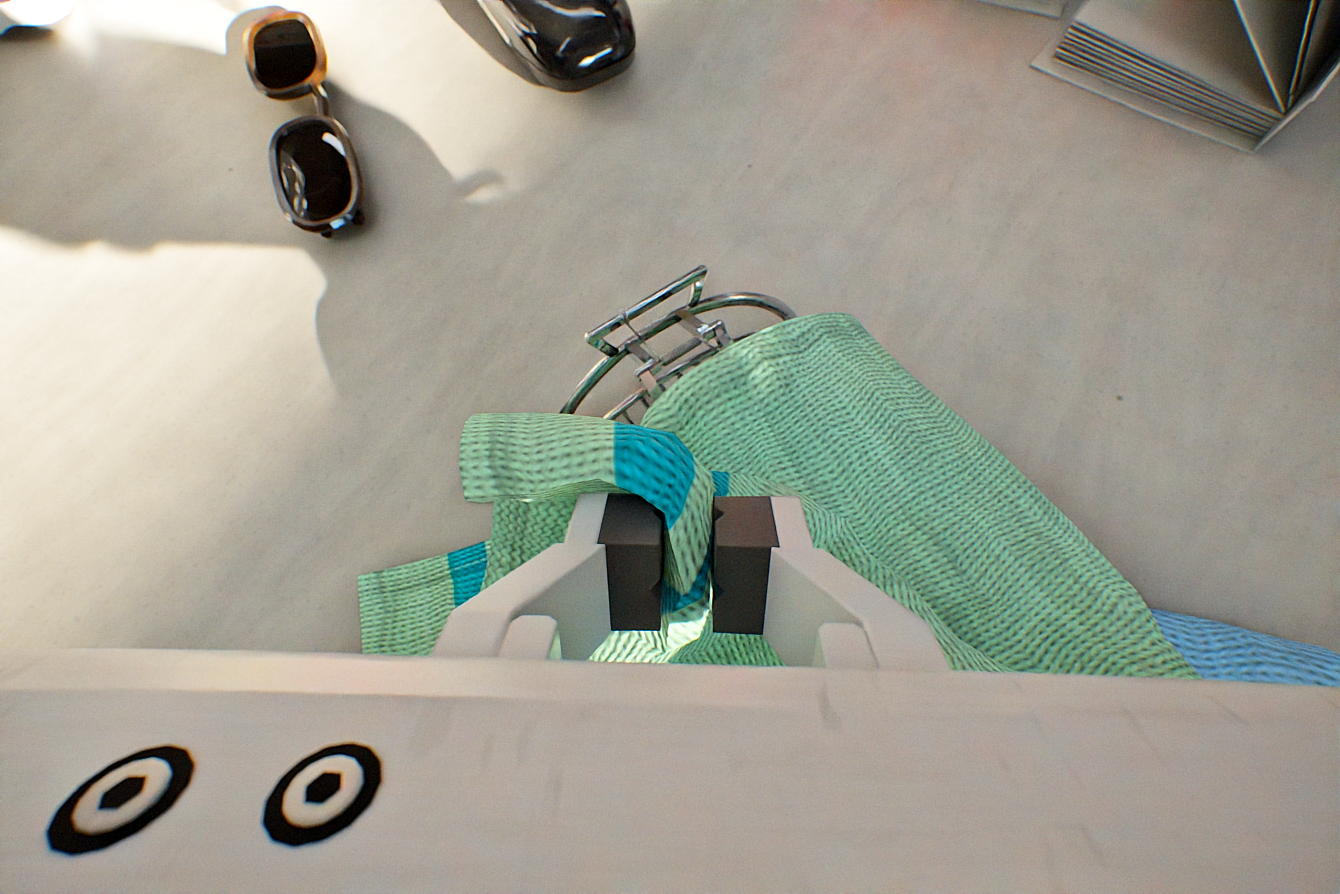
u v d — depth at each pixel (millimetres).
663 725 53
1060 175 233
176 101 274
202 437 214
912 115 248
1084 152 236
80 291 240
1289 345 203
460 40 279
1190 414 197
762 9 275
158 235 248
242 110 271
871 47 263
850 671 60
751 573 94
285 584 194
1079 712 54
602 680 58
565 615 87
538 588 81
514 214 242
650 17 278
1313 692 57
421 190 249
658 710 55
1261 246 217
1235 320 208
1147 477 190
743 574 94
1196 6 238
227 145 264
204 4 296
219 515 204
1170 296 212
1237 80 227
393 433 211
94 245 247
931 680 58
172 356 227
